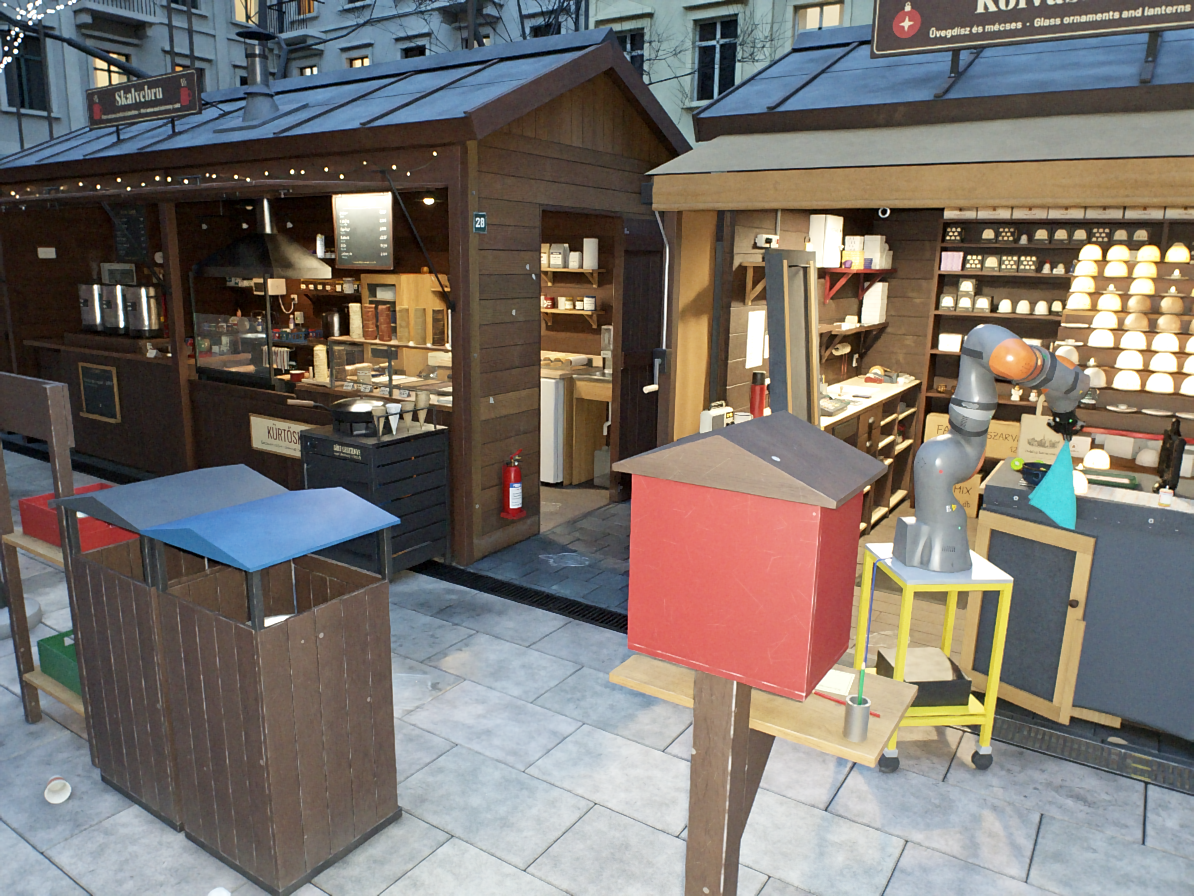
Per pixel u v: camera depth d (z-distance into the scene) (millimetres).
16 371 7580
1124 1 3320
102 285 6884
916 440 6282
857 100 3787
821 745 1502
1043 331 5688
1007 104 3423
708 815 1567
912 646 3931
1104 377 3780
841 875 2445
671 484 1461
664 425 3944
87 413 7078
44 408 2616
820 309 5450
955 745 3119
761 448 1382
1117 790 2853
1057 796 2820
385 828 2618
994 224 5736
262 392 5704
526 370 5102
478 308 4649
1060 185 2710
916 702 2949
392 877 2409
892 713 1595
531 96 4522
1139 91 3165
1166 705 3080
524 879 2412
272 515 2327
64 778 2820
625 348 5948
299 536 2249
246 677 2188
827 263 5108
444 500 4780
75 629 2775
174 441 6458
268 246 5683
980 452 2816
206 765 2390
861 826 2662
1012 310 5770
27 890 2313
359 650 2423
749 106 4109
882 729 1540
